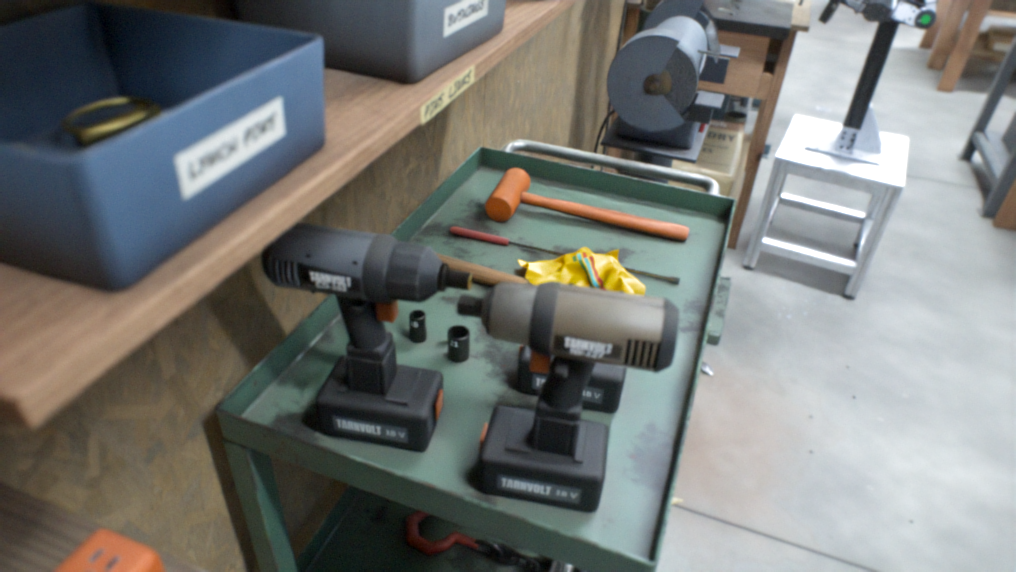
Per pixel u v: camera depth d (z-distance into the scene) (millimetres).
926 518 1726
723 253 984
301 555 963
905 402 2063
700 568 1584
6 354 295
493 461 643
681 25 1366
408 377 718
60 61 467
